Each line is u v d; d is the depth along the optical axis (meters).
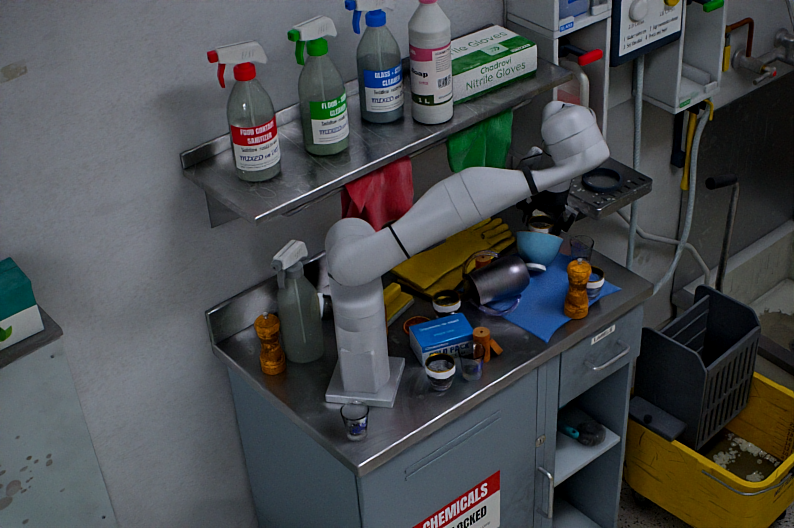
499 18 2.471
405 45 2.339
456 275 2.503
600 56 2.465
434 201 1.997
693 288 3.522
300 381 2.293
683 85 2.878
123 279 2.175
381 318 2.150
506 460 2.453
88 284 2.127
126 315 2.222
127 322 2.232
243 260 2.348
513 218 2.670
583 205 2.797
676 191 3.255
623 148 2.992
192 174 2.111
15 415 2.155
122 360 2.270
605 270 2.512
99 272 2.130
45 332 1.956
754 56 3.182
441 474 2.322
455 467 2.342
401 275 2.495
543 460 2.552
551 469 2.593
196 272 2.284
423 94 2.158
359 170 2.095
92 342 2.199
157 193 2.128
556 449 2.760
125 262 2.158
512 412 2.378
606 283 2.476
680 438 2.953
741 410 3.042
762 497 2.832
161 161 2.098
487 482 2.446
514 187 1.982
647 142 3.048
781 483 2.795
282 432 2.344
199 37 2.015
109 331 2.213
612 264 2.527
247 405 2.424
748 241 3.658
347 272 2.032
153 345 2.303
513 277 2.391
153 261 2.201
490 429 2.357
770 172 3.540
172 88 2.034
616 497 2.912
